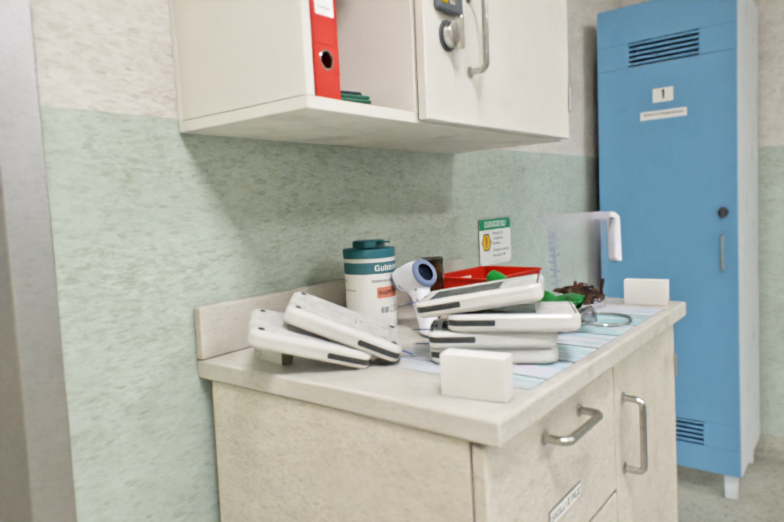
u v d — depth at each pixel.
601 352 0.941
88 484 0.892
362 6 1.057
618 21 2.316
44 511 0.839
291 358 0.966
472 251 1.762
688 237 2.227
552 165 2.206
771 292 2.524
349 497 0.832
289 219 1.195
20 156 0.813
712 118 2.147
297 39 0.811
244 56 0.882
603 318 1.194
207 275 1.048
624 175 2.349
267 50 0.850
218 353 1.041
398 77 1.021
